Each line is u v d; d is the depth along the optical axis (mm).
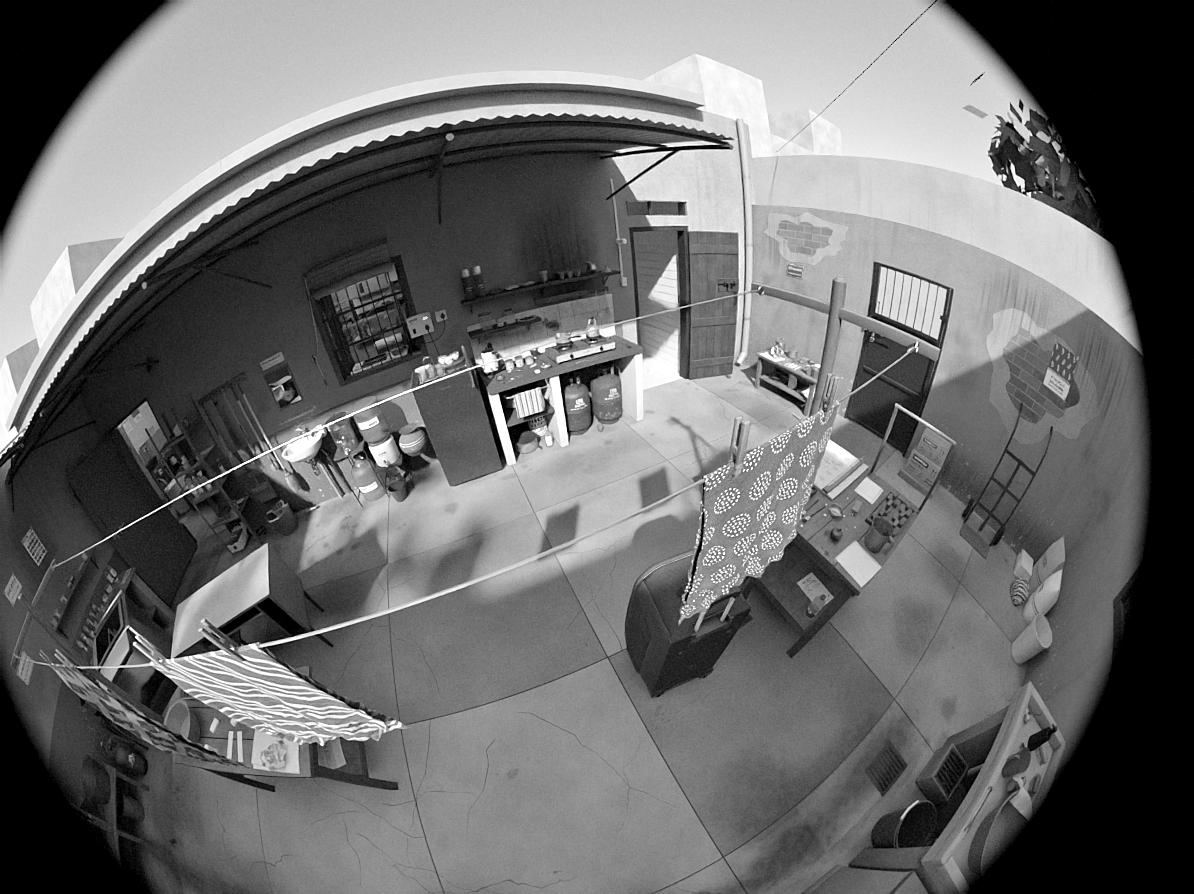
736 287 3420
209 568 2466
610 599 1965
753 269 3495
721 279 3357
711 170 2709
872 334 2287
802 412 3209
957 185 1016
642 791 1042
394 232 2216
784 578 1551
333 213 1916
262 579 1425
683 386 4010
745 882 499
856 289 2289
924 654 1001
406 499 3031
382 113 1573
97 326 524
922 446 1875
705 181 2773
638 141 1749
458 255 2524
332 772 782
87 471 1106
